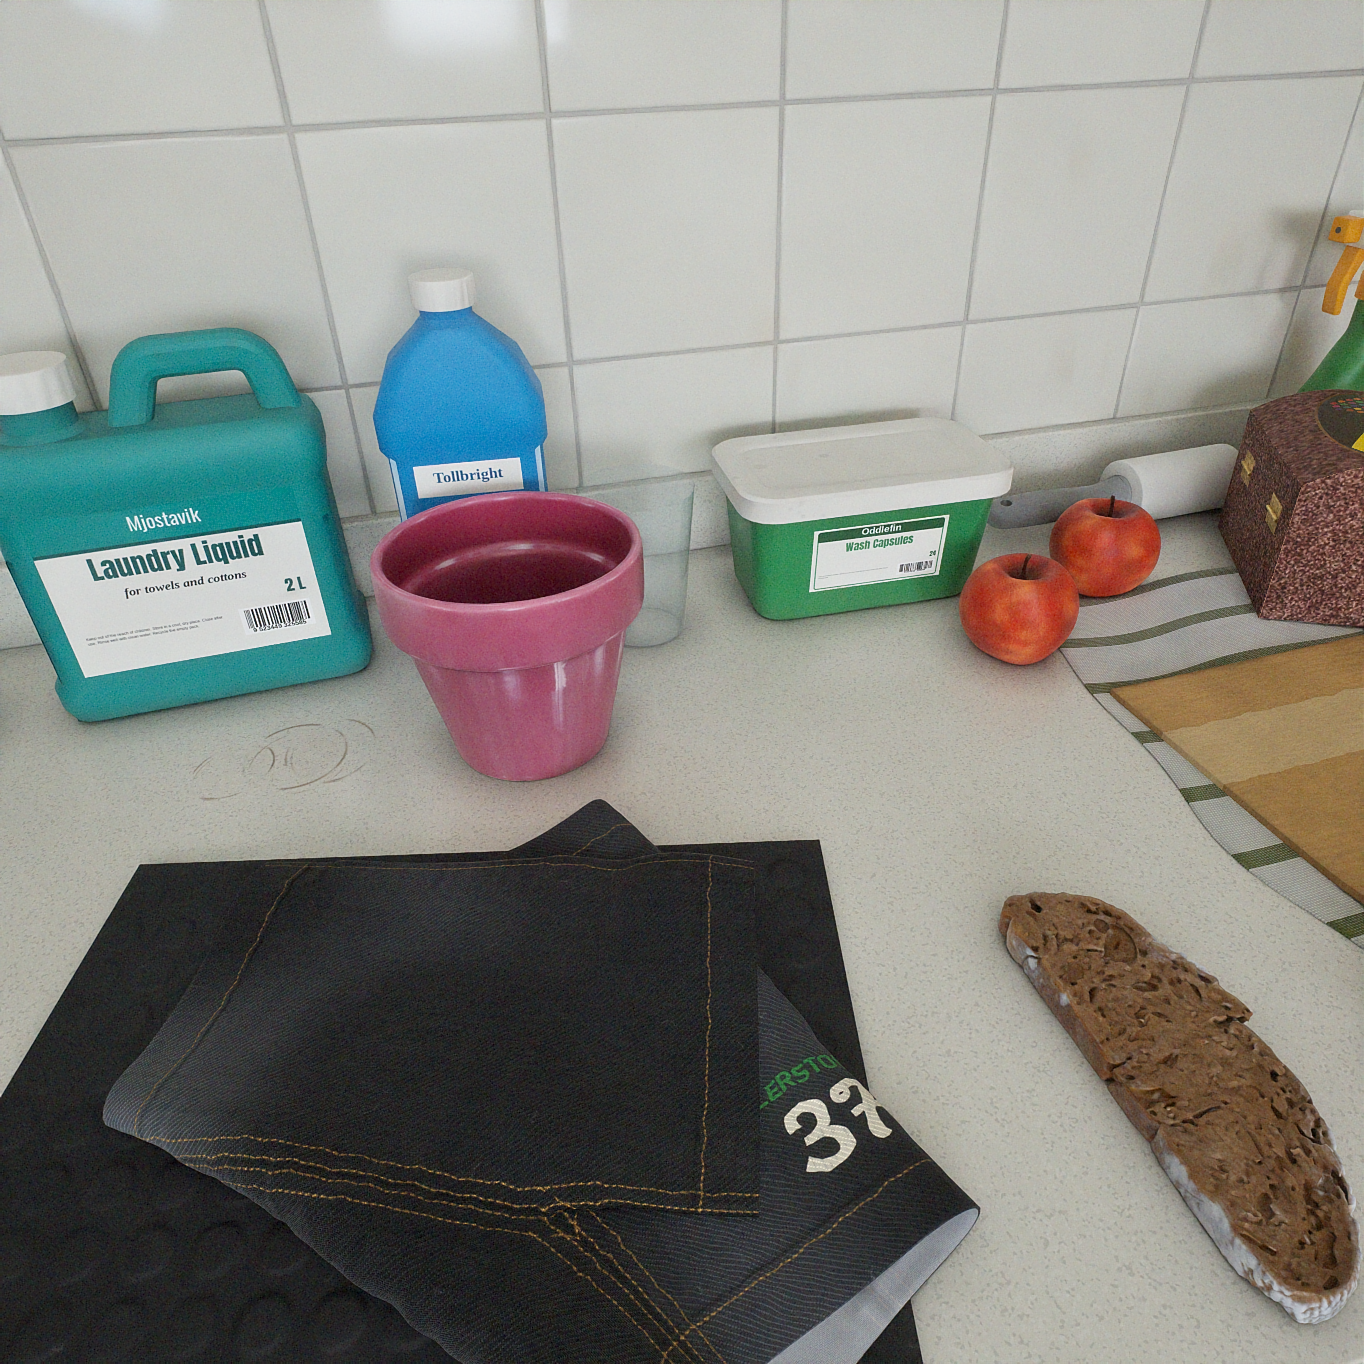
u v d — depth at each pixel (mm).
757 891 478
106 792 558
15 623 680
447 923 458
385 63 576
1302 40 707
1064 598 610
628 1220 346
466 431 579
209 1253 345
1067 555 692
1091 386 818
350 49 568
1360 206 791
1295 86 724
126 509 548
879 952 451
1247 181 755
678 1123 372
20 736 604
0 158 554
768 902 472
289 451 556
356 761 576
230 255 608
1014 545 779
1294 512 633
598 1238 341
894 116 664
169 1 536
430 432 576
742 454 691
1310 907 464
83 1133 383
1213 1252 340
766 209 675
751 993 412
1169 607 692
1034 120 689
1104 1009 407
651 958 434
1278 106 729
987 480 645
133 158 570
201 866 502
